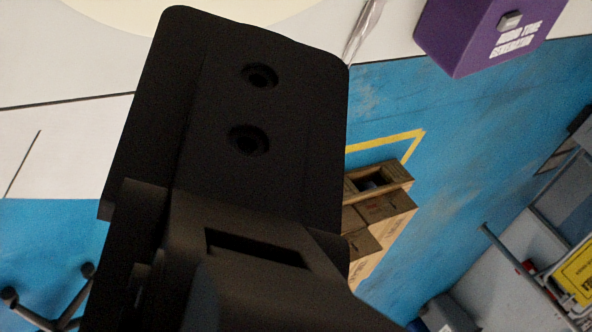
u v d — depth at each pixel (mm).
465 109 3020
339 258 75
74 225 1986
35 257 1997
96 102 1640
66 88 323
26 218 1834
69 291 2257
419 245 4293
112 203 81
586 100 3972
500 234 5416
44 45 296
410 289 5079
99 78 330
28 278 2059
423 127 2905
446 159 3372
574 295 4307
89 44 310
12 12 274
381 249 2587
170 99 93
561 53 3170
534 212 5166
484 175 3947
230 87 88
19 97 310
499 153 3791
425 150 3120
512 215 5147
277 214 79
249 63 93
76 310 2176
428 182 3480
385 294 4756
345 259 75
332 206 92
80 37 304
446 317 5657
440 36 444
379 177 2929
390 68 2351
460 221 4418
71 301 2169
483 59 455
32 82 308
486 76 2875
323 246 75
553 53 3113
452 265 5276
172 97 94
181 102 94
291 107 90
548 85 3402
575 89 3698
